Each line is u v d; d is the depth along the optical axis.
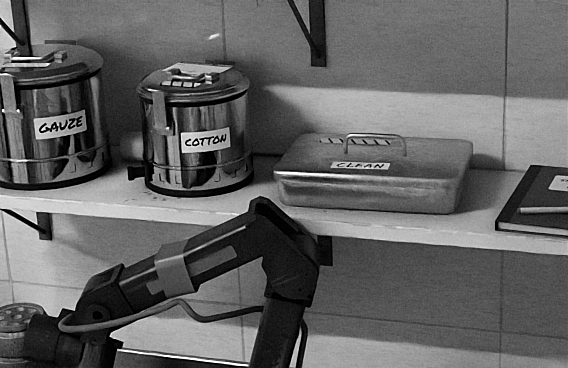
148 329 2.025
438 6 1.695
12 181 1.746
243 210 1.641
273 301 1.554
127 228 1.970
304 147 1.708
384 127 1.779
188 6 1.807
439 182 1.572
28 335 1.587
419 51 1.725
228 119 1.674
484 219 1.578
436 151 1.670
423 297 1.855
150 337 2.029
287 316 1.561
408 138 1.727
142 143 1.820
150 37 1.842
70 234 2.007
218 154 1.680
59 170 1.740
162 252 1.562
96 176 1.781
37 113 1.707
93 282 1.589
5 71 1.702
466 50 1.704
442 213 1.593
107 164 1.808
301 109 1.809
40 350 1.589
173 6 1.814
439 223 1.571
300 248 1.539
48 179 1.740
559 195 1.608
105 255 2.000
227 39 1.806
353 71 1.764
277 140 1.838
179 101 1.643
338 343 1.926
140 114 1.711
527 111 1.708
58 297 2.057
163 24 1.829
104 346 1.597
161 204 1.674
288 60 1.788
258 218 1.509
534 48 1.675
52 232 2.016
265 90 1.816
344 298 1.896
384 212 1.614
